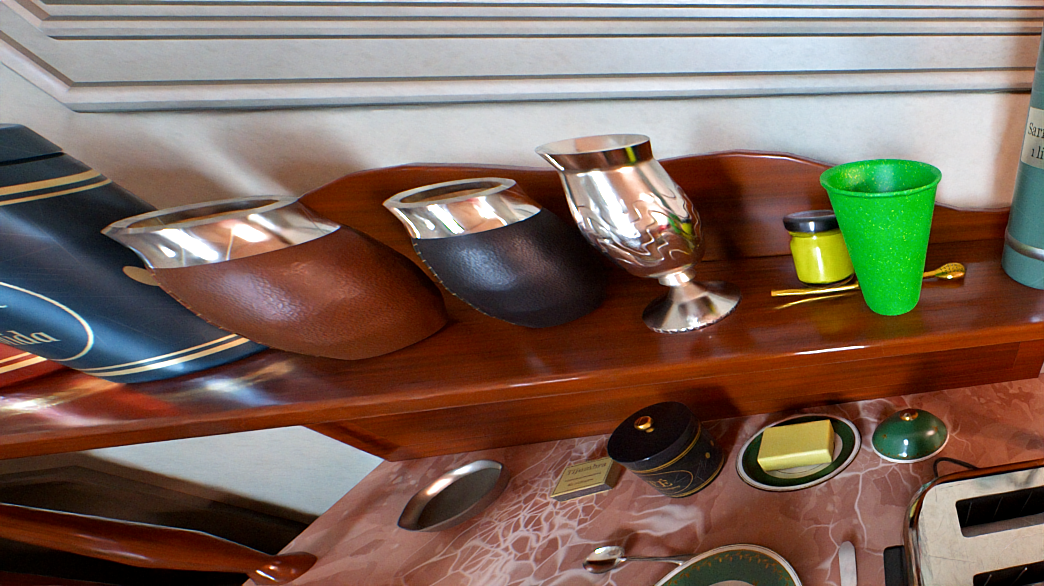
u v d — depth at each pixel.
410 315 0.244
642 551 0.401
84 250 0.196
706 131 0.329
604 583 0.377
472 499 0.444
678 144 0.333
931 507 0.263
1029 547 0.242
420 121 0.292
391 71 0.264
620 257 0.222
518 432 0.488
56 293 0.193
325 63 0.256
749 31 0.278
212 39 0.240
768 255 0.363
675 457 0.398
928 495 0.271
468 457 0.496
